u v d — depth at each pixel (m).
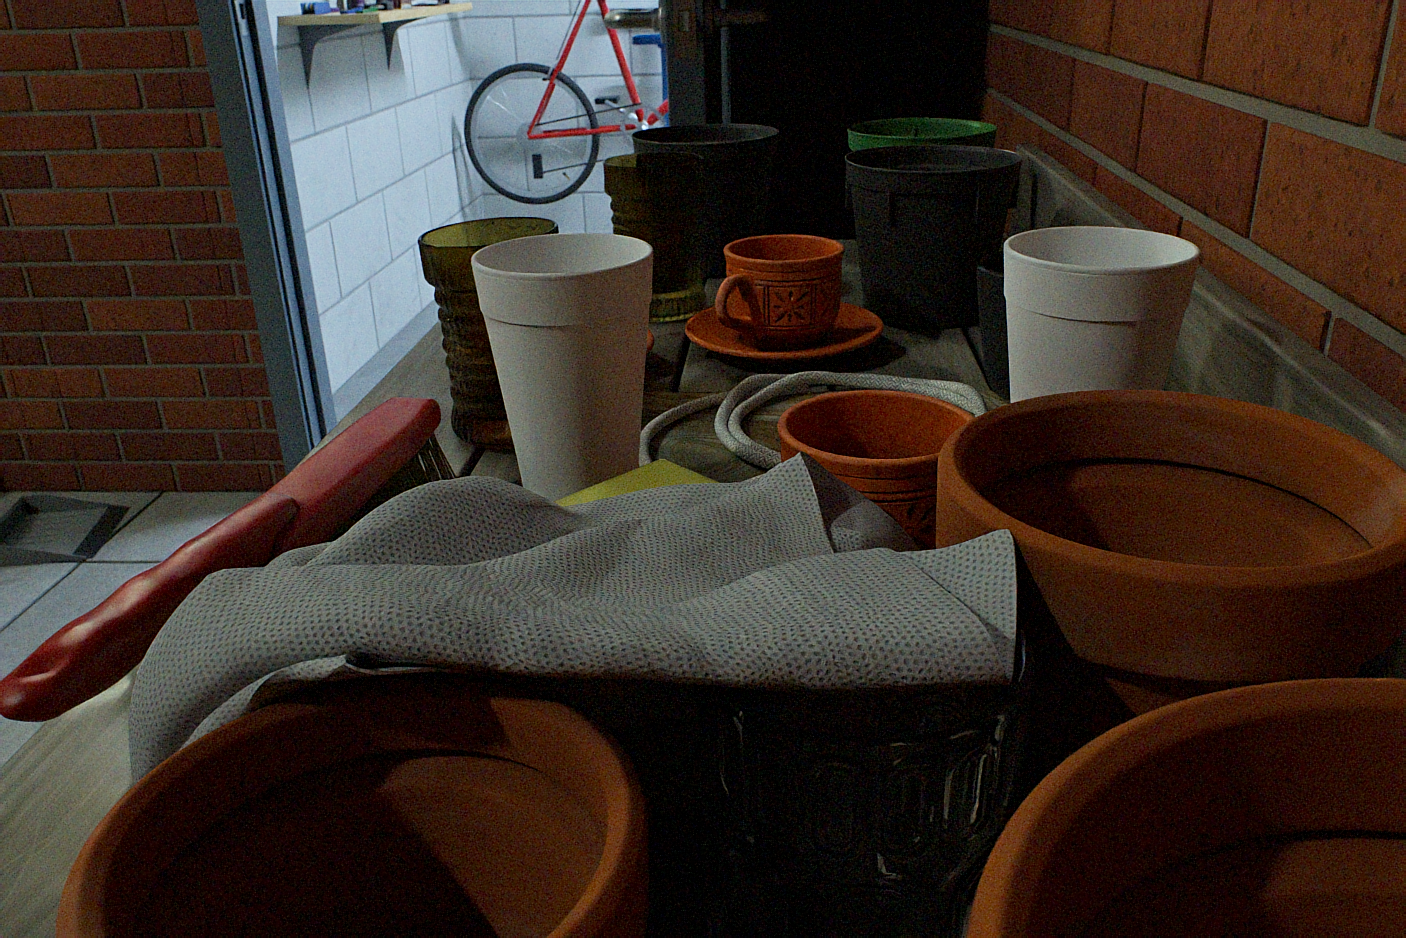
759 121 2.171
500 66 4.489
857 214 0.857
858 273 1.020
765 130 1.038
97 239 2.351
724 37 2.173
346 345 3.250
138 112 2.246
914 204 0.811
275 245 2.345
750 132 1.054
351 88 3.285
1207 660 0.273
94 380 2.480
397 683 0.269
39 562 2.283
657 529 0.369
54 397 2.508
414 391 0.761
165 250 2.352
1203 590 0.265
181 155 2.270
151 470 2.560
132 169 2.288
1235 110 0.661
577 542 0.347
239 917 0.251
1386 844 0.197
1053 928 0.165
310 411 2.504
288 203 2.362
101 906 0.208
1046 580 0.284
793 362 0.790
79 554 2.303
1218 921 0.189
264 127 2.282
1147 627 0.273
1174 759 0.181
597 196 4.671
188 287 2.381
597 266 0.560
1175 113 0.755
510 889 0.271
